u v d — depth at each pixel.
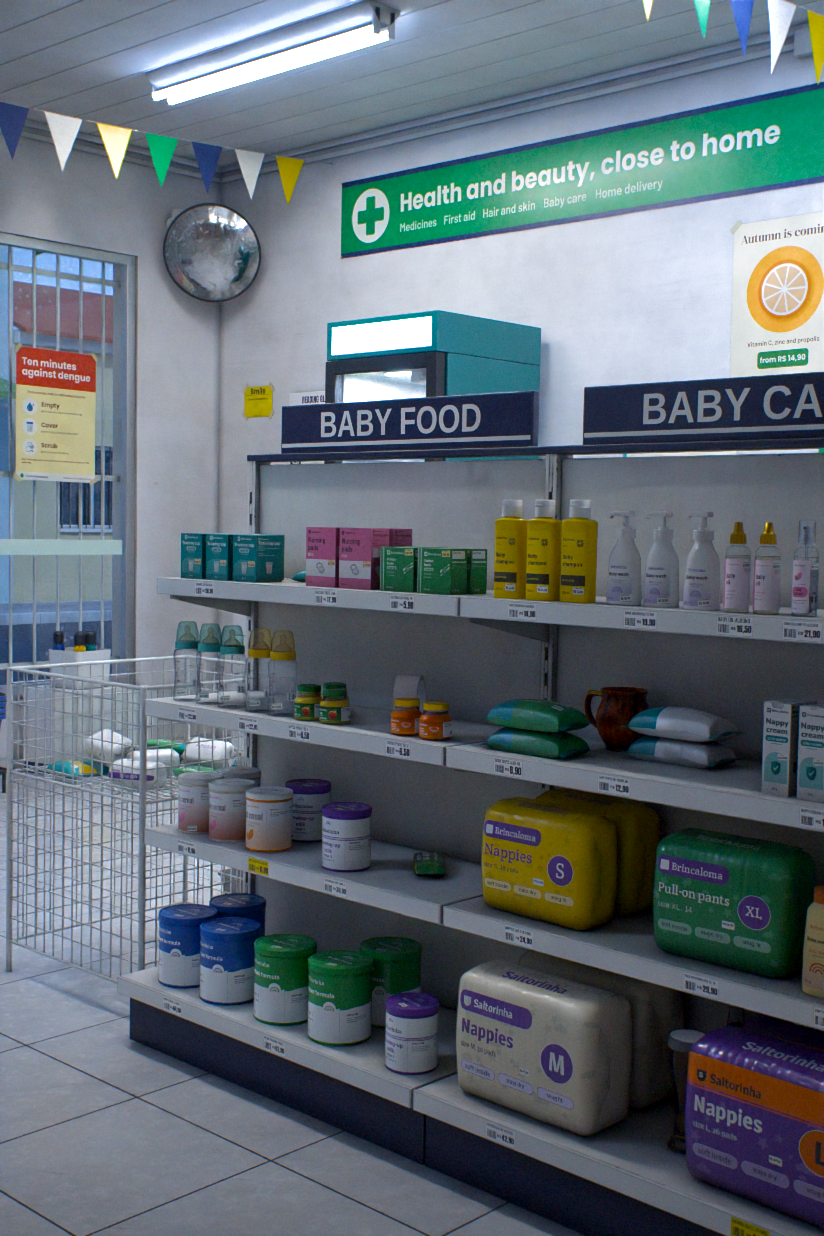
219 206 6.827
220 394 7.335
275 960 2.924
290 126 6.477
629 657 2.709
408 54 5.458
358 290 6.635
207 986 3.061
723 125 5.317
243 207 7.161
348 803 2.966
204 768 3.597
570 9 4.959
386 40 5.306
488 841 2.604
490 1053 2.533
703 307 5.401
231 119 6.384
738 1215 2.167
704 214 5.385
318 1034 2.835
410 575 2.759
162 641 7.173
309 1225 2.423
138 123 6.481
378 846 3.119
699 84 5.382
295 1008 2.935
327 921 3.304
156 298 7.029
